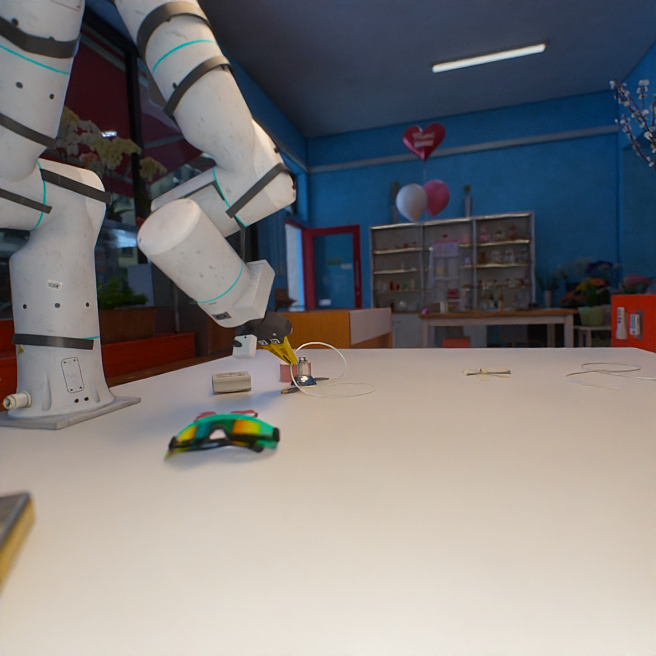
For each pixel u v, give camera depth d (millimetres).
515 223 6116
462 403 684
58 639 222
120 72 3852
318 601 243
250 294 626
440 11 4000
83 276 699
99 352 737
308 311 2614
